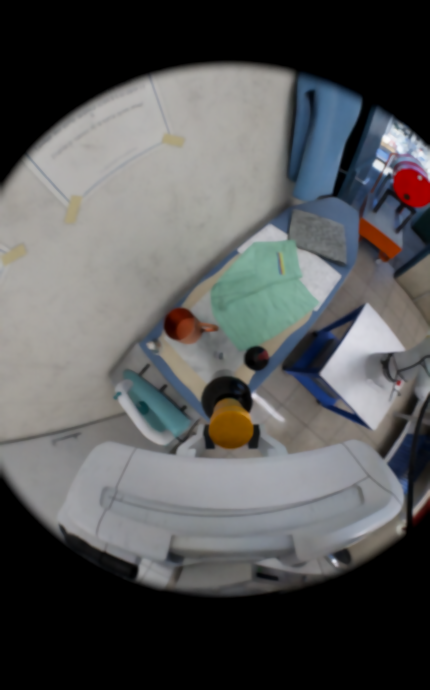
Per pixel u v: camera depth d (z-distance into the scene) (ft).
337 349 2.084
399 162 1.534
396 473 2.000
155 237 1.064
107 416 2.409
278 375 4.345
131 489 0.189
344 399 1.930
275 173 1.319
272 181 1.410
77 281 0.783
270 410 4.170
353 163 1.322
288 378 4.302
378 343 2.021
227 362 1.612
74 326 0.958
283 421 4.069
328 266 1.722
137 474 0.228
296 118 0.648
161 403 1.461
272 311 1.670
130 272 1.117
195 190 0.968
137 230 0.904
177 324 1.718
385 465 0.177
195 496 0.201
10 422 0.546
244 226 1.786
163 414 1.373
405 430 2.755
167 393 1.652
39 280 0.537
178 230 1.176
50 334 0.786
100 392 1.794
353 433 3.719
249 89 0.328
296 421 4.031
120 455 0.264
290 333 1.616
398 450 2.624
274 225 1.908
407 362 1.231
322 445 3.775
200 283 1.812
